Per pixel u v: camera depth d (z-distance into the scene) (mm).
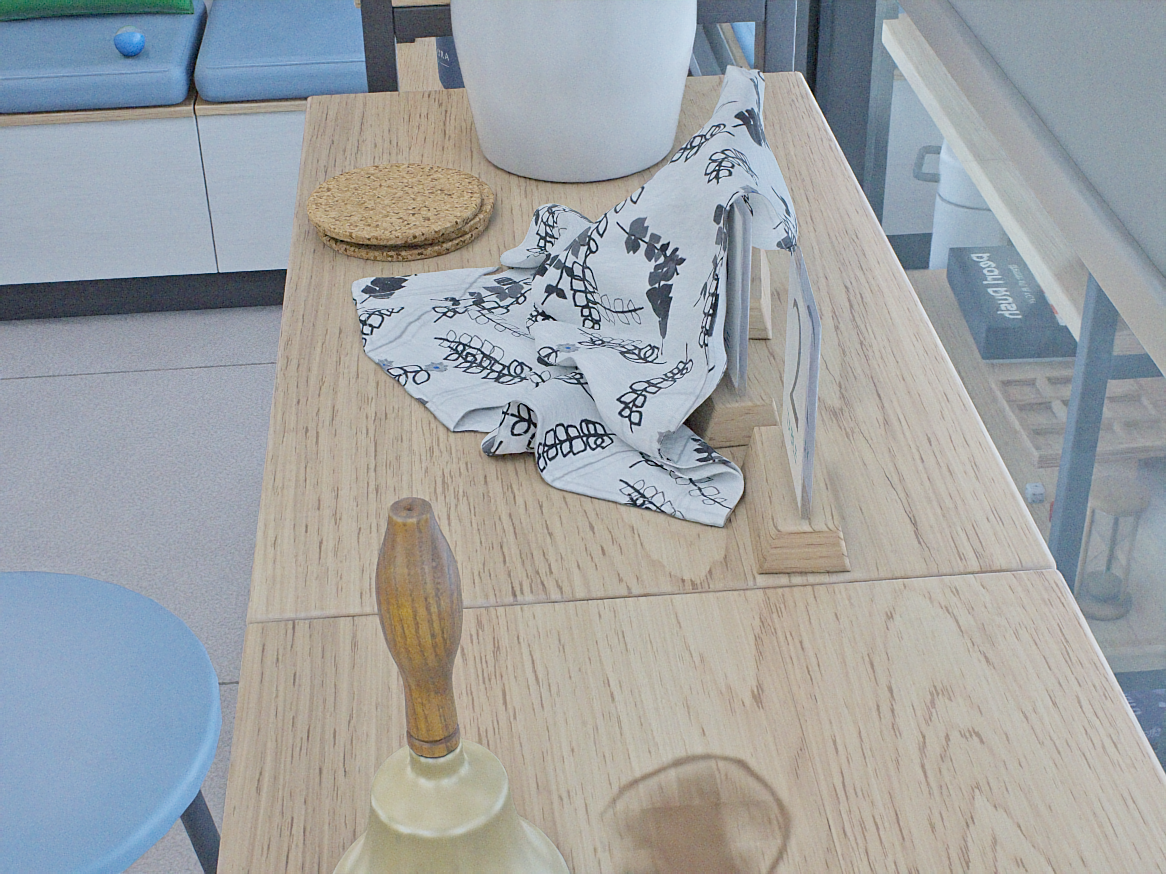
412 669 533
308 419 858
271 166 2933
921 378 879
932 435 836
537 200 1062
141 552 2505
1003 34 914
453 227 999
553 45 1018
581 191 1071
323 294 966
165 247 2995
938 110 3797
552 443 816
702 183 817
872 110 3804
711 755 654
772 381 880
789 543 738
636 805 635
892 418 849
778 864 609
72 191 2927
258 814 634
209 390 2876
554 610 730
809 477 740
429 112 1180
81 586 1215
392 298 956
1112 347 2935
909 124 3736
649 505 787
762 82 924
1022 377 2860
